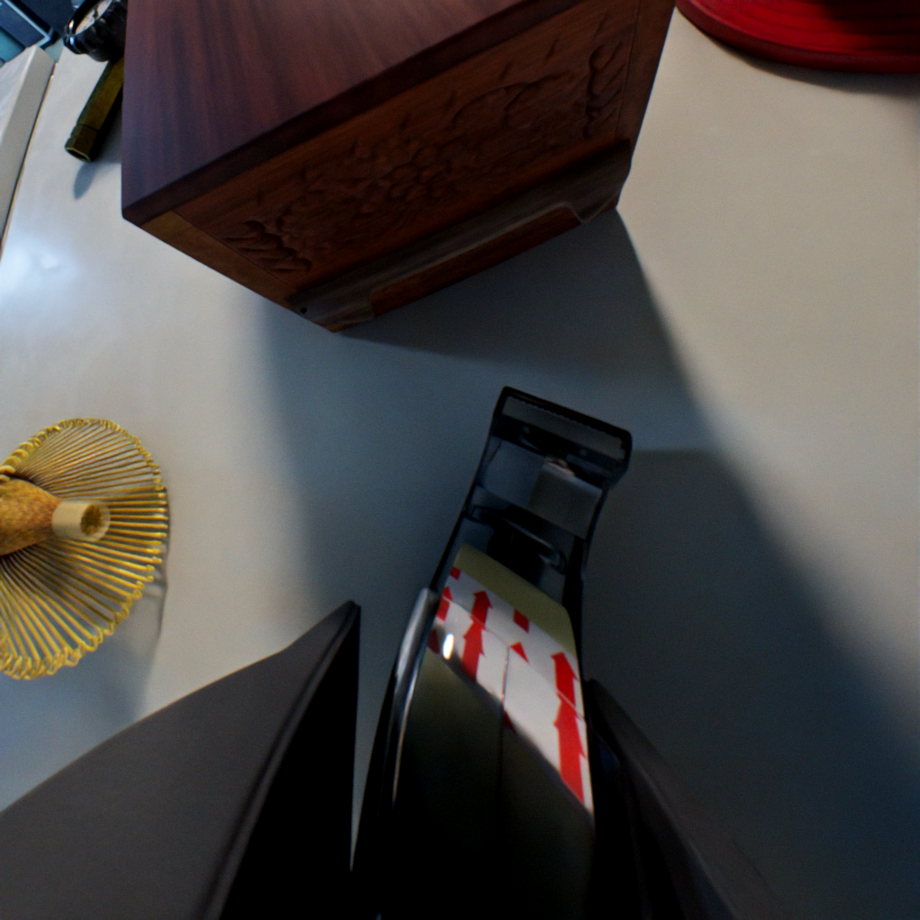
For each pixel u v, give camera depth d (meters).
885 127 0.107
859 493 0.083
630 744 0.052
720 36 0.135
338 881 0.050
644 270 0.117
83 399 0.187
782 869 0.073
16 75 0.414
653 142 0.133
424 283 0.135
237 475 0.142
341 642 0.059
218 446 0.150
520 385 0.119
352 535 0.118
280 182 0.079
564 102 0.081
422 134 0.078
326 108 0.068
